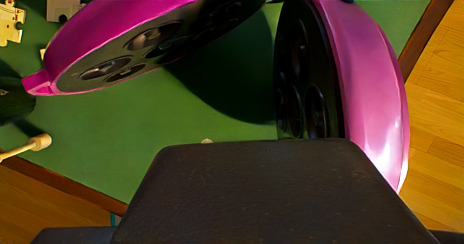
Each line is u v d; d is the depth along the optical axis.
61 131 0.473
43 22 0.461
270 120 0.450
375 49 0.227
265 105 0.449
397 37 0.430
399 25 0.429
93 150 0.472
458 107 1.120
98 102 0.465
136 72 0.398
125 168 0.471
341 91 0.212
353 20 0.240
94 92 0.464
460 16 1.097
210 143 0.052
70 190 0.478
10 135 0.478
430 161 1.140
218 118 0.455
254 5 0.332
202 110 0.456
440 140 1.132
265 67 0.445
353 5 0.261
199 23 0.316
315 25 0.244
